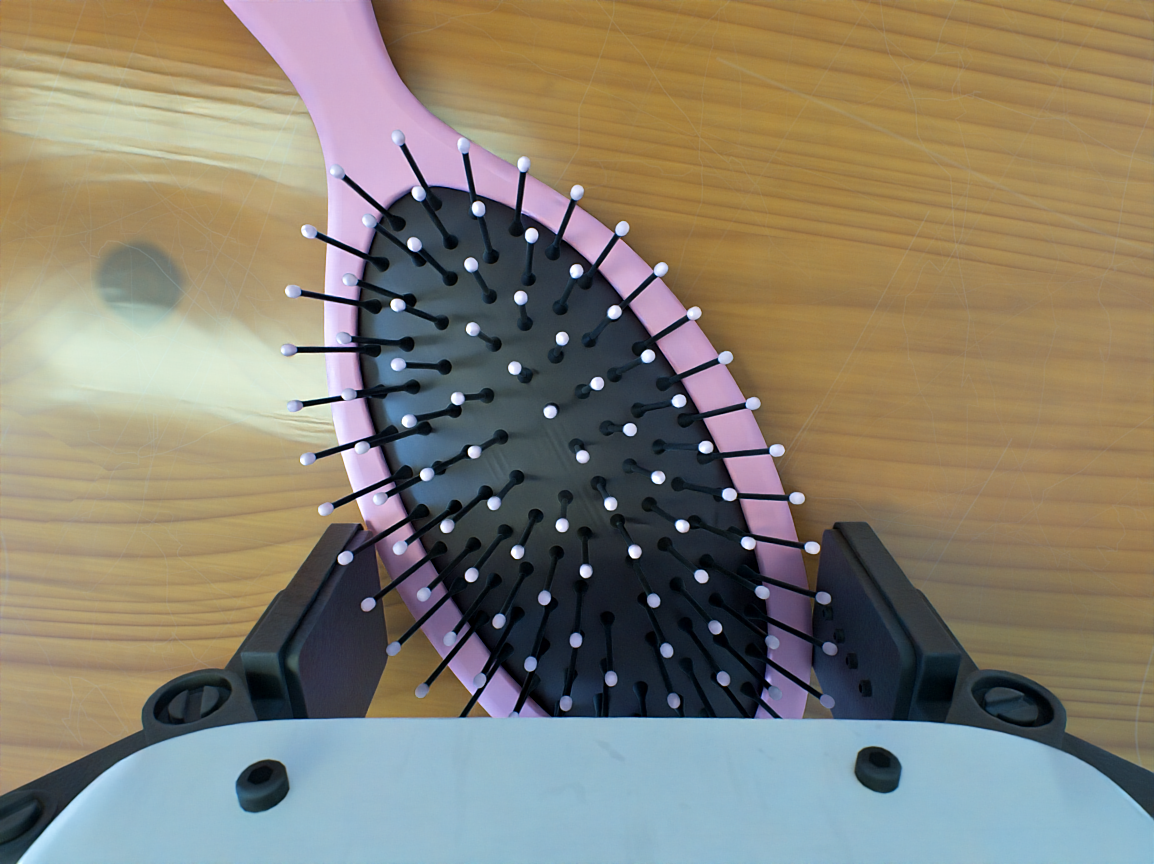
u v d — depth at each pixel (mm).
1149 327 146
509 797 61
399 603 153
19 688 155
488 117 143
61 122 143
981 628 153
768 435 149
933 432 149
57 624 153
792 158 143
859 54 141
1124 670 154
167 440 149
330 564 120
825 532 132
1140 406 148
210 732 69
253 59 142
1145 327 146
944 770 64
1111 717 155
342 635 119
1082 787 62
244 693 95
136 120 143
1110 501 150
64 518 151
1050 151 143
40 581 152
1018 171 143
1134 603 152
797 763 65
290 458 150
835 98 142
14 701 155
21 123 143
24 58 142
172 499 151
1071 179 143
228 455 150
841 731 68
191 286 146
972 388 148
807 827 58
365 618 131
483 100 142
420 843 57
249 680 100
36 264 146
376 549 151
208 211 145
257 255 145
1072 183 144
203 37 141
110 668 154
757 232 145
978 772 64
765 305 146
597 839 57
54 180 144
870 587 114
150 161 144
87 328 147
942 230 145
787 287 146
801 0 140
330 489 150
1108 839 58
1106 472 149
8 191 144
